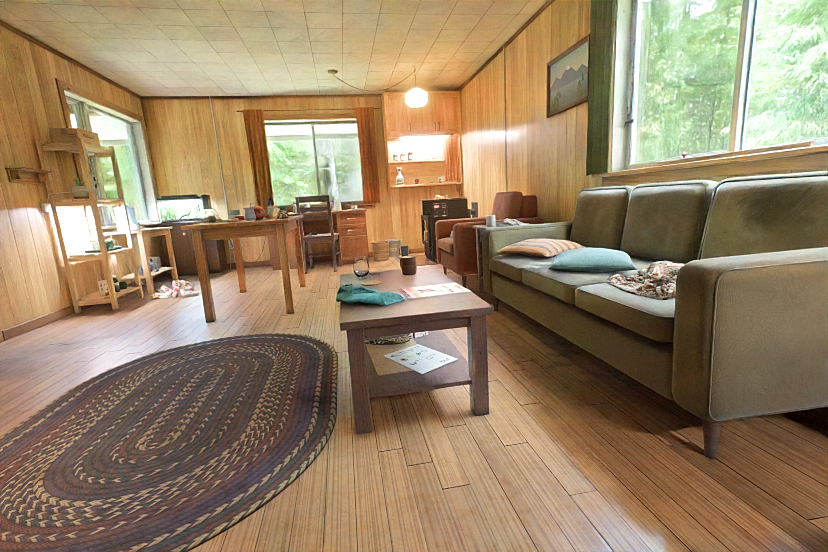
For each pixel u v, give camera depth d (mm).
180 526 1117
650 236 2102
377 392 1509
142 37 3703
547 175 3718
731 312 1127
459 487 1198
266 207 5914
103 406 1856
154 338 2842
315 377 2005
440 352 1834
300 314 3220
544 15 3547
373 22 3631
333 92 5775
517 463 1288
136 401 1882
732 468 1219
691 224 1892
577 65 3132
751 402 1187
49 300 3508
